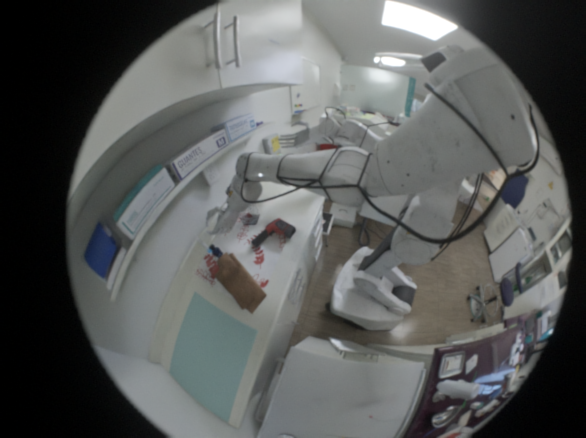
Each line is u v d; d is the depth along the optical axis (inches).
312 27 15.95
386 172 6.40
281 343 29.14
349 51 48.79
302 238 22.93
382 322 31.38
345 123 15.25
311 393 10.12
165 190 9.57
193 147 11.06
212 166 18.51
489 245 52.61
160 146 8.98
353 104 93.72
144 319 8.16
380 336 39.23
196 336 12.63
